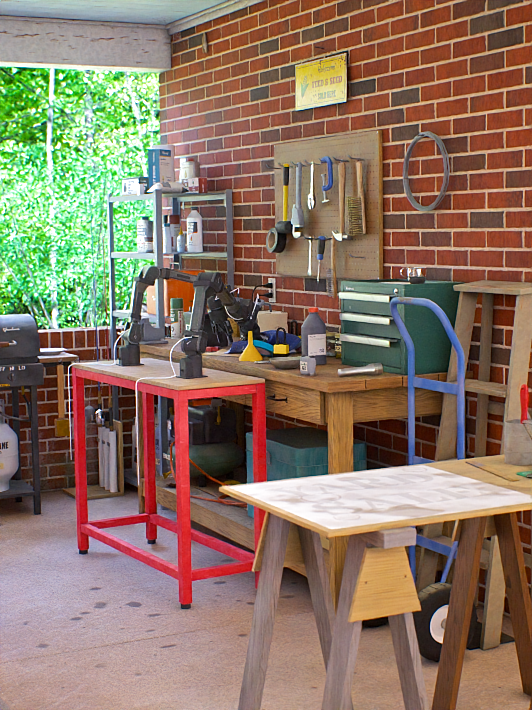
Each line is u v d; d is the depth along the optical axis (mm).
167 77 7268
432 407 4830
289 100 5979
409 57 5064
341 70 5501
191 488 6106
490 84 4608
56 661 4290
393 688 3990
